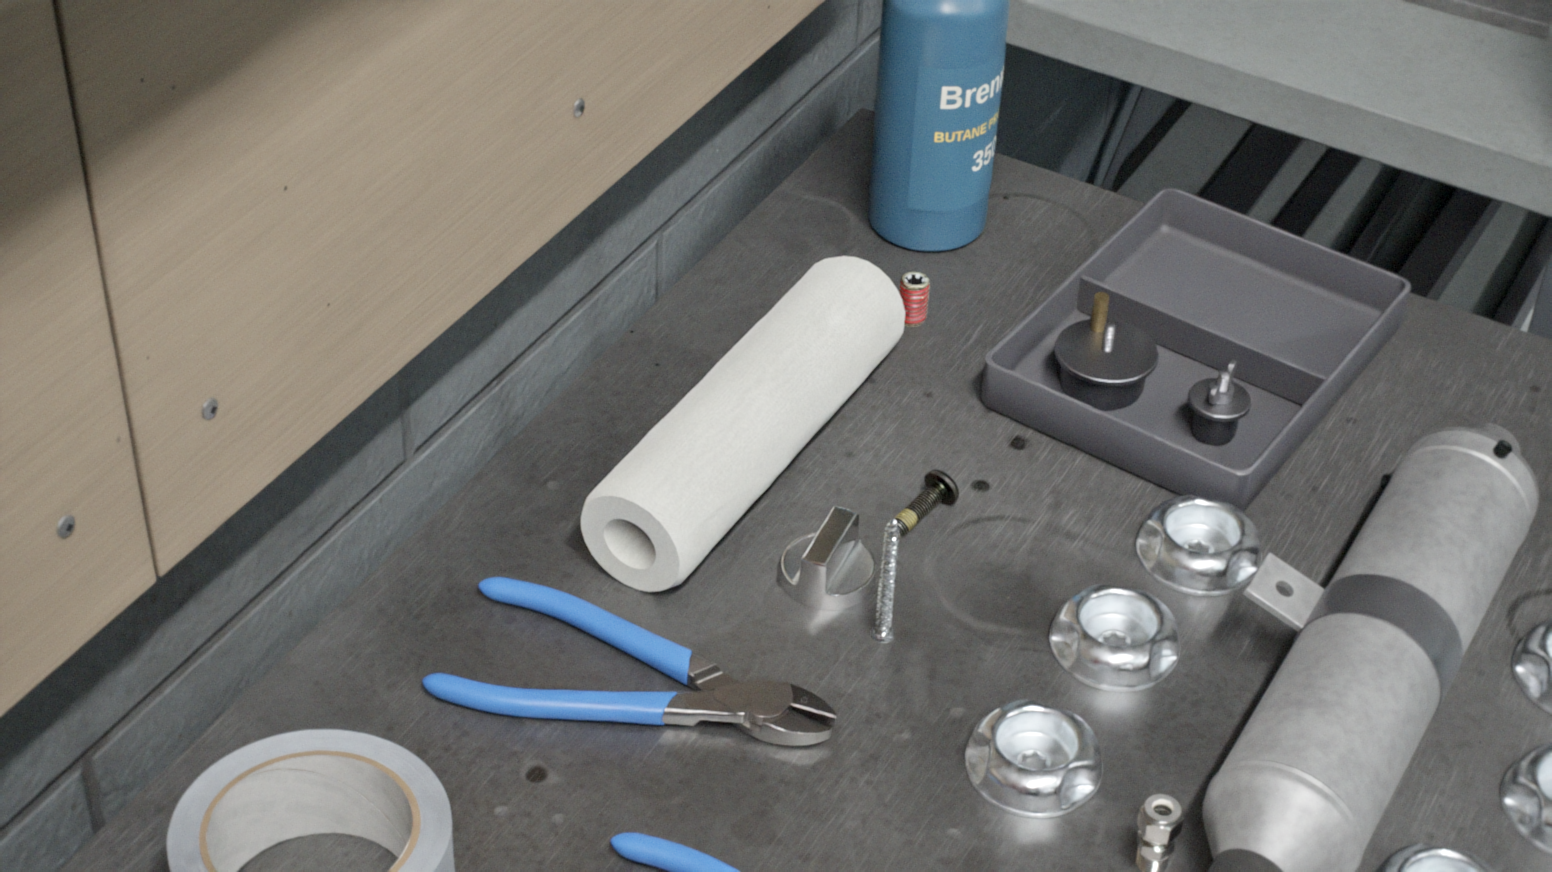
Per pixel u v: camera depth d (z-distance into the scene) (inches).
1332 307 51.77
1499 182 52.34
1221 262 52.88
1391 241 76.59
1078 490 47.10
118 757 40.68
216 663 42.34
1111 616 44.25
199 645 41.66
